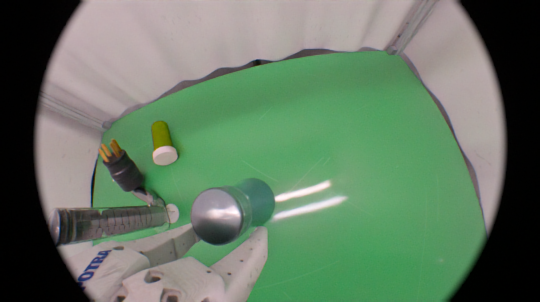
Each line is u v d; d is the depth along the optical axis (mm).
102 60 139
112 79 178
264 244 67
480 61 99
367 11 168
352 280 129
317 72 240
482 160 127
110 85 193
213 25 175
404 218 146
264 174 188
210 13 156
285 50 243
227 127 217
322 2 170
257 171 190
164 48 185
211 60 244
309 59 253
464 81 137
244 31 200
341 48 252
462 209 129
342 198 167
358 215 157
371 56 249
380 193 163
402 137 184
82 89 162
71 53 104
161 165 206
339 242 149
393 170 170
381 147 183
